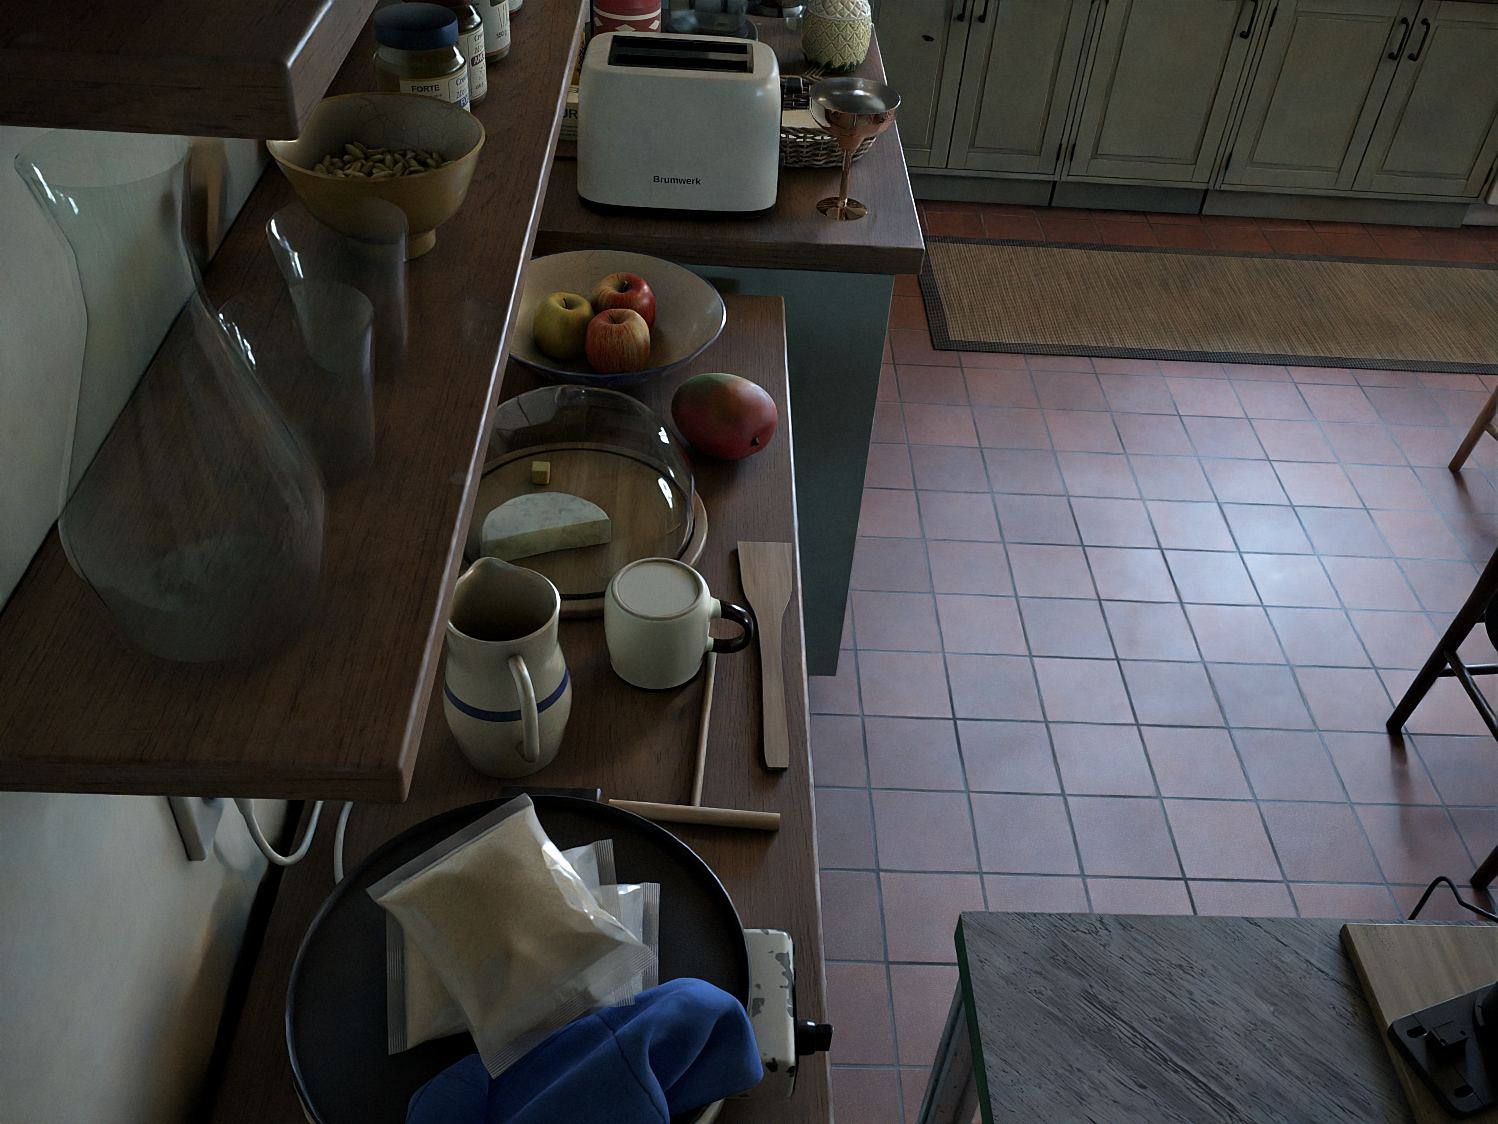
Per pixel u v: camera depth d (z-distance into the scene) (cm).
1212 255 379.6
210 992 93.8
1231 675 252.2
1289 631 262.5
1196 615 264.3
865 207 186.5
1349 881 217.7
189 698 59.4
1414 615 268.5
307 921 101.6
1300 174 387.6
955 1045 111.6
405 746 58.2
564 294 158.7
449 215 87.7
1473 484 304.0
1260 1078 97.6
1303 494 297.0
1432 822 228.2
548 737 110.5
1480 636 265.0
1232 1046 99.4
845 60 221.7
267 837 105.6
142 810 80.5
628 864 98.7
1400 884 217.9
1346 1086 97.6
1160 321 349.6
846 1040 190.9
